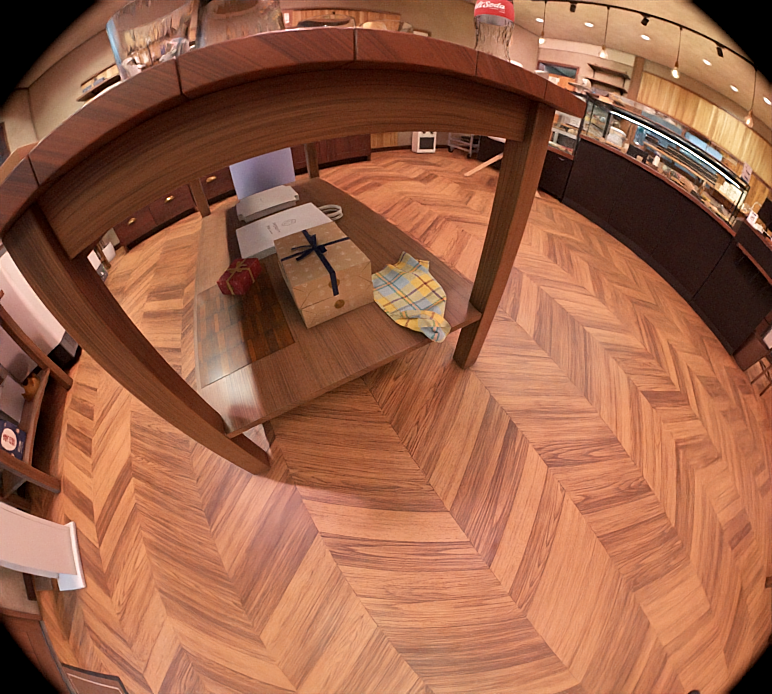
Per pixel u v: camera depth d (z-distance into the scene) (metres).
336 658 0.350
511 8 0.088
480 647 0.364
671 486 0.535
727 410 0.670
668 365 0.845
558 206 1.833
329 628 0.402
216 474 0.608
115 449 0.593
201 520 0.525
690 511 0.458
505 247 0.466
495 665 0.324
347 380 0.531
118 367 0.213
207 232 0.954
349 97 0.171
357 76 0.154
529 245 1.305
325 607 0.435
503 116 0.248
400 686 0.304
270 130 0.165
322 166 2.170
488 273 0.542
